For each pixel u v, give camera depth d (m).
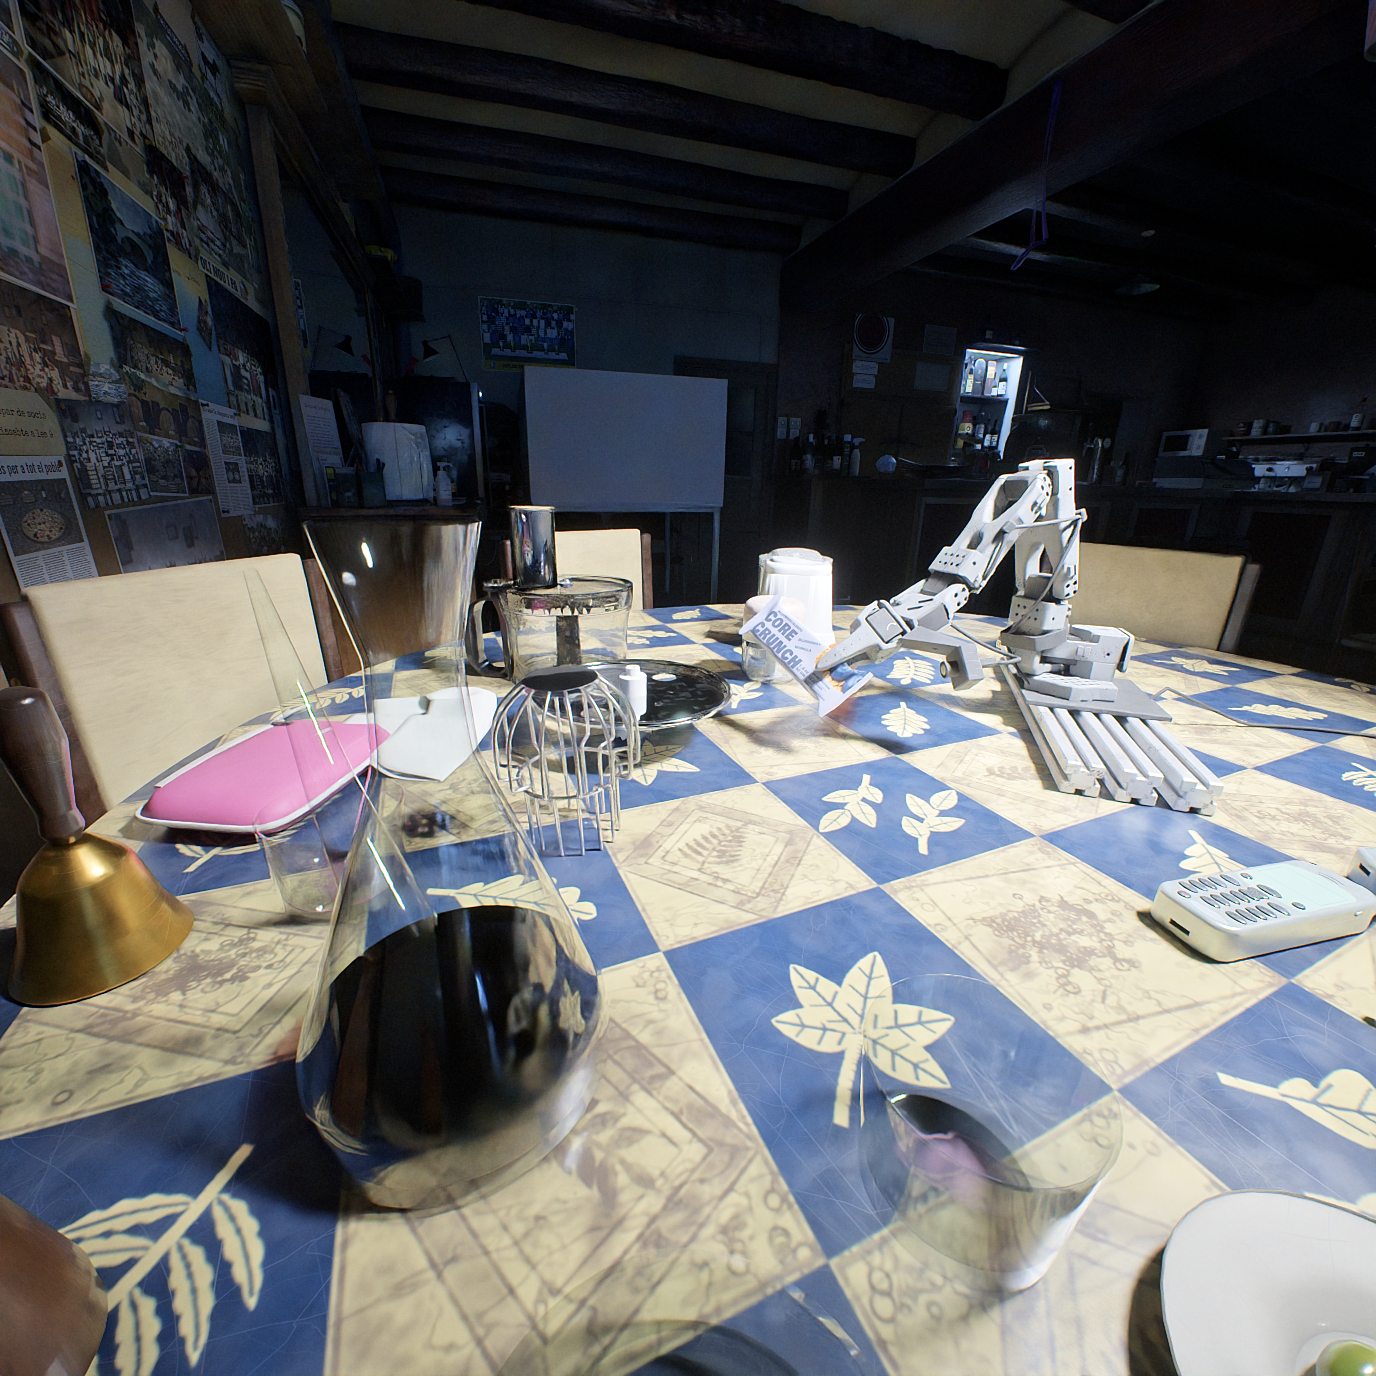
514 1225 0.204
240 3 1.269
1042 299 5.433
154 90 1.101
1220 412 6.068
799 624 0.608
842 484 4.724
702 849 0.425
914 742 0.613
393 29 2.482
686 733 0.626
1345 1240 0.186
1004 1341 0.176
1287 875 0.364
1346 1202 0.210
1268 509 4.094
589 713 0.676
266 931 0.338
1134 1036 0.280
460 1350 0.172
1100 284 5.320
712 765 0.555
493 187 3.797
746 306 4.731
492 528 3.904
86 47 0.895
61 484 0.801
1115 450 6.557
